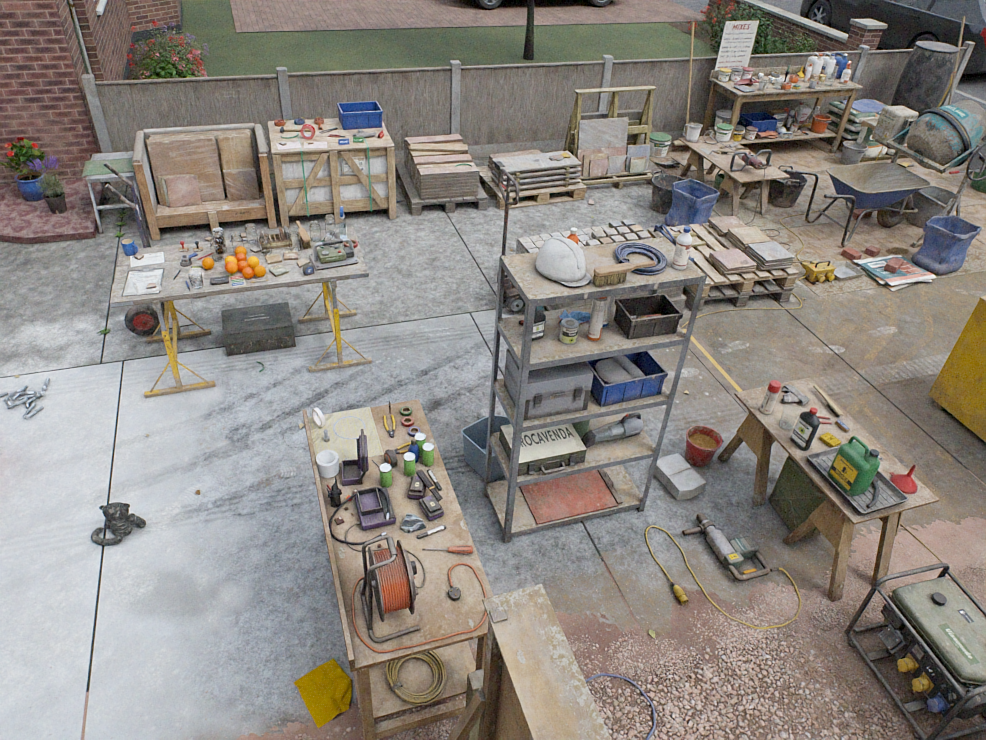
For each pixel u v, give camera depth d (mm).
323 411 4989
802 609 3927
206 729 3268
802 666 3668
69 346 5410
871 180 7599
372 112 7091
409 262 6652
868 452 3635
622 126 8111
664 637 3753
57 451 4564
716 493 4574
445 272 6545
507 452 4018
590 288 3277
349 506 3241
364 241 6921
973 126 6984
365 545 2654
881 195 7079
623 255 3499
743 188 8375
